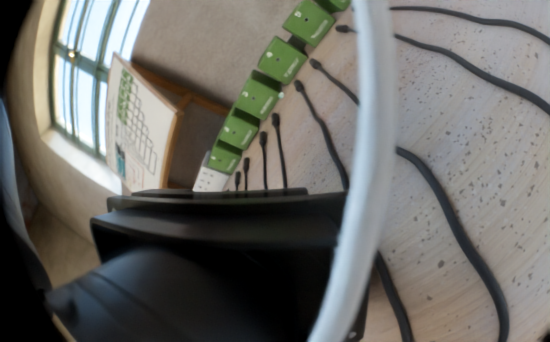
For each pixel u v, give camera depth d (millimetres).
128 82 301
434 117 88
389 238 83
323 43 292
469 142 66
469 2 74
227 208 51
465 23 78
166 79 387
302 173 180
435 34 101
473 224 52
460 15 79
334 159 142
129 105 326
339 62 211
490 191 50
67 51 260
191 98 407
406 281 64
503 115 52
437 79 92
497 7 53
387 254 80
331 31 287
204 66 409
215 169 466
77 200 560
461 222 57
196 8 318
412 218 78
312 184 160
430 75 98
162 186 393
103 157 607
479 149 61
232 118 370
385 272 72
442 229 63
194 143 532
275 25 385
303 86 279
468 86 73
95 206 614
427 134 88
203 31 356
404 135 102
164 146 351
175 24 325
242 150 454
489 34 61
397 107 114
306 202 52
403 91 114
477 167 59
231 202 52
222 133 385
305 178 172
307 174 172
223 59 410
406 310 55
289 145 232
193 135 515
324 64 247
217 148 405
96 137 540
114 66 289
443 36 94
